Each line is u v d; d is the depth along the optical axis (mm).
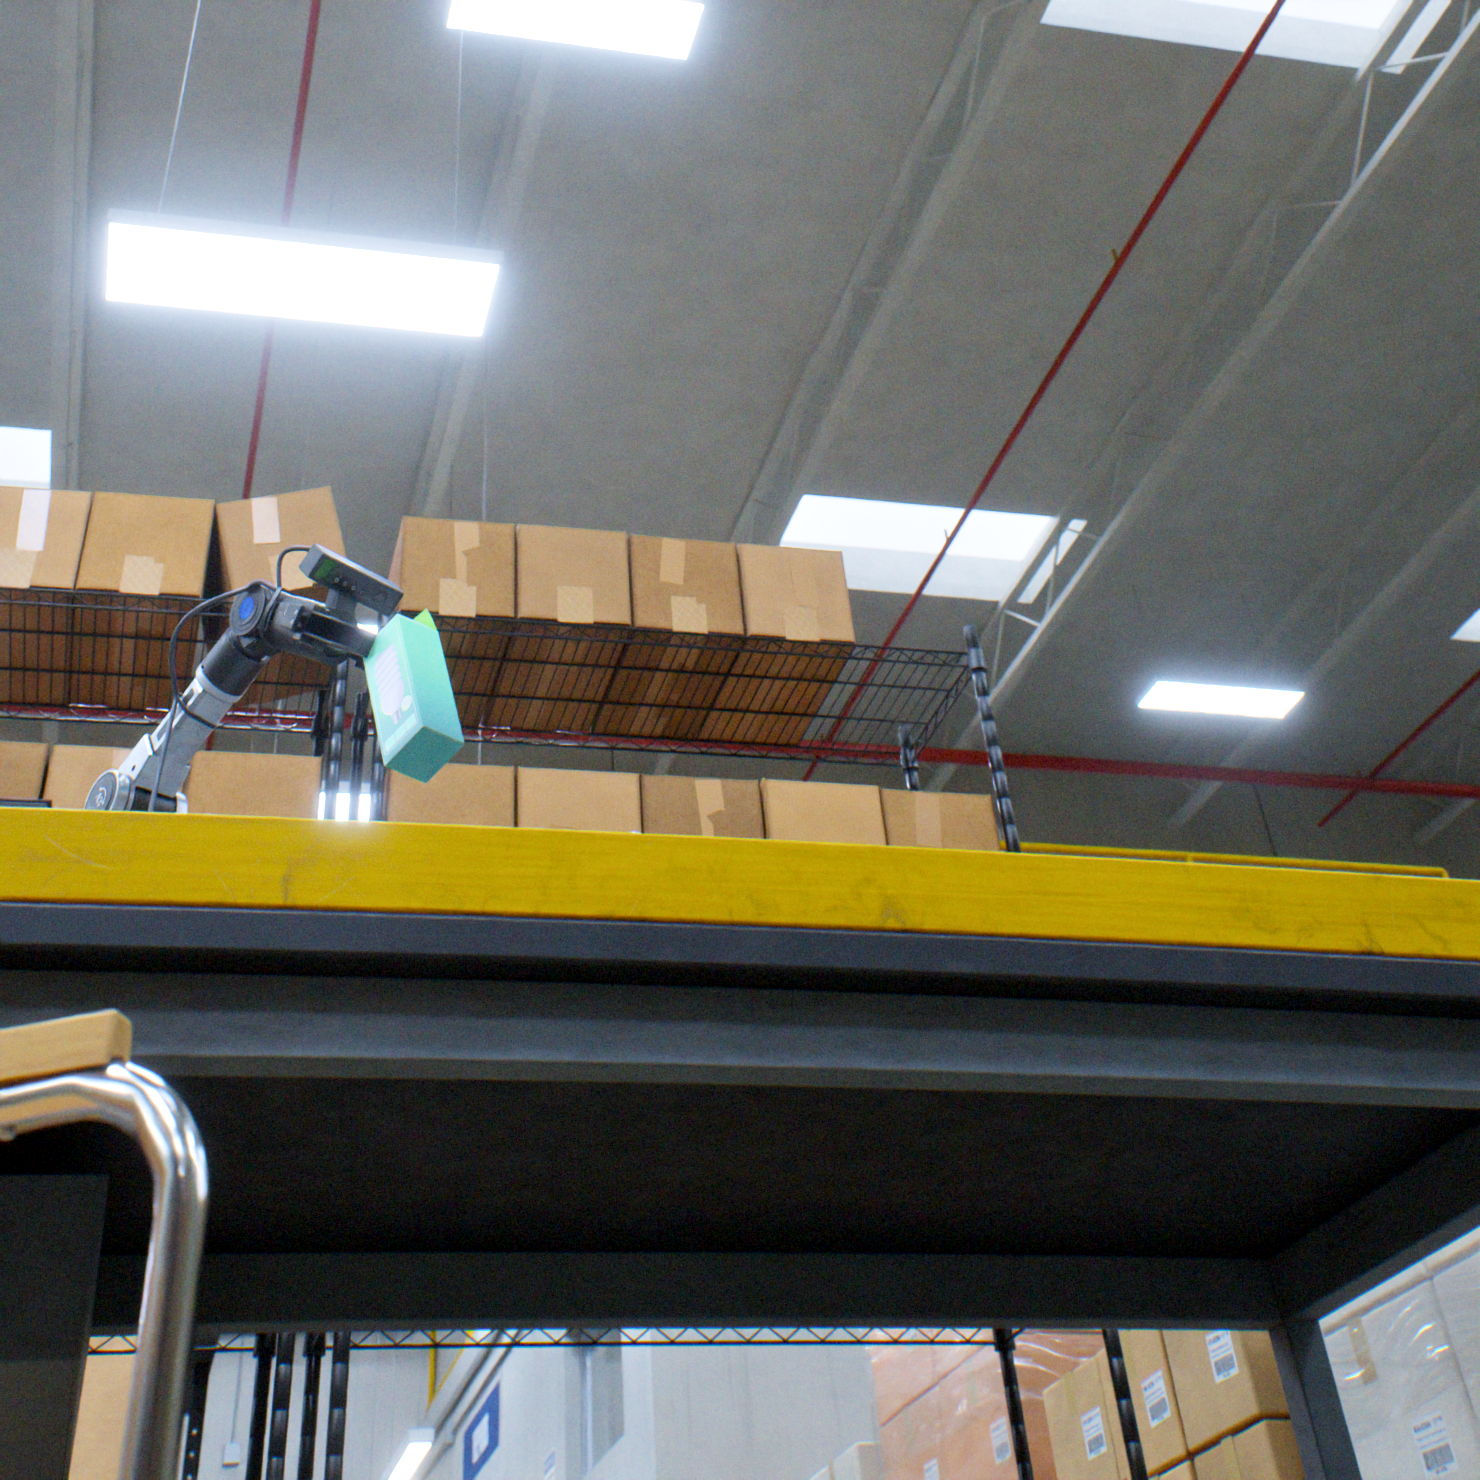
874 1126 1610
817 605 3690
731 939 1367
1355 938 1486
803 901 1400
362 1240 1748
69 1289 1355
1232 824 16748
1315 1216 1861
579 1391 8554
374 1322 1737
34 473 13603
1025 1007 1415
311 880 1328
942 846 3389
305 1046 1280
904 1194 1747
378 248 5793
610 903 1365
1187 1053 1420
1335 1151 1720
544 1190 1679
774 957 1365
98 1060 874
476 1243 1776
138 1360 785
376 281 5896
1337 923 1491
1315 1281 1877
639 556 3679
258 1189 1629
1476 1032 1488
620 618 3560
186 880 1309
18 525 3422
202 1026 1275
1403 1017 1482
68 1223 1382
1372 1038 1464
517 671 3642
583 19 8982
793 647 3643
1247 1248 1929
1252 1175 1759
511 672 3649
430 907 1334
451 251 5849
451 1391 11161
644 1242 1806
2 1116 871
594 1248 1810
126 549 3430
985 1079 1381
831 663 3695
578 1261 1805
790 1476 7070
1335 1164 1747
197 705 2017
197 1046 1266
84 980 1279
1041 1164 1706
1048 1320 1870
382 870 1345
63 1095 868
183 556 3445
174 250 5741
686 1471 7005
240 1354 12274
